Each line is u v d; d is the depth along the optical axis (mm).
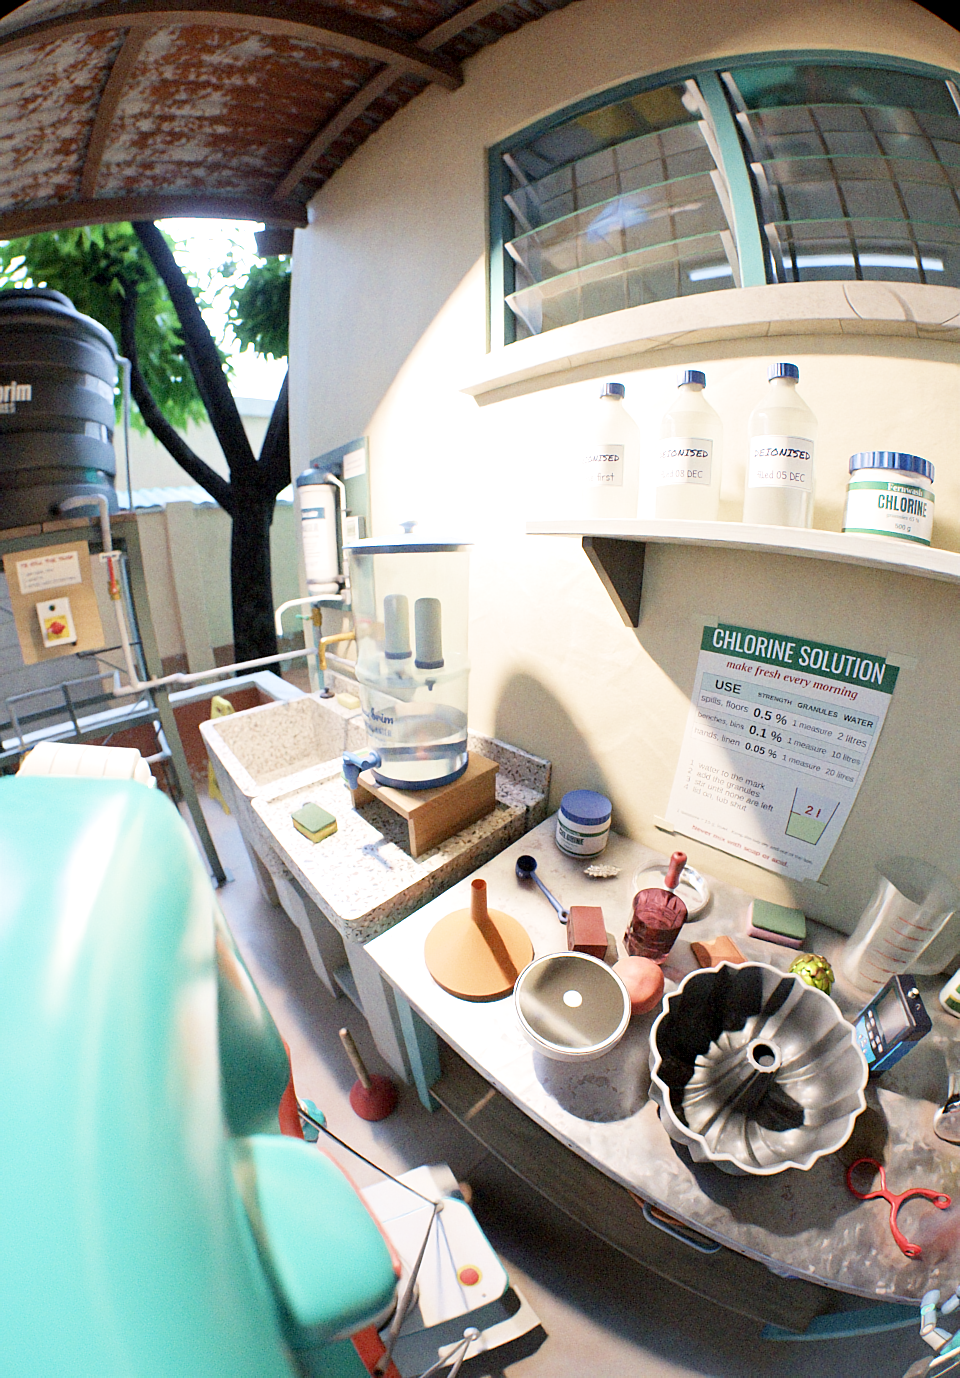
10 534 823
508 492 818
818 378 384
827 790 529
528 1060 423
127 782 169
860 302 274
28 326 639
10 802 127
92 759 236
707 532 401
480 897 522
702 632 626
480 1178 699
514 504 817
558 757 917
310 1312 56
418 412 929
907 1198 139
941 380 266
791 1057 357
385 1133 803
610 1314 347
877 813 478
